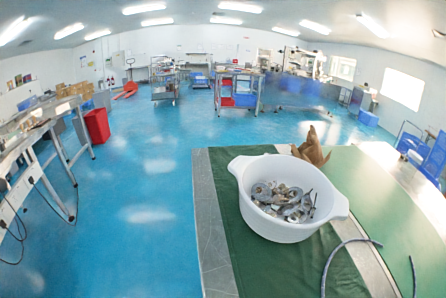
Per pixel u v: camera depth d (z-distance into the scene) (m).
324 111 3.889
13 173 1.074
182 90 4.756
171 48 6.183
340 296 0.119
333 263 0.162
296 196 0.244
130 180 1.369
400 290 0.082
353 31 2.794
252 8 3.375
